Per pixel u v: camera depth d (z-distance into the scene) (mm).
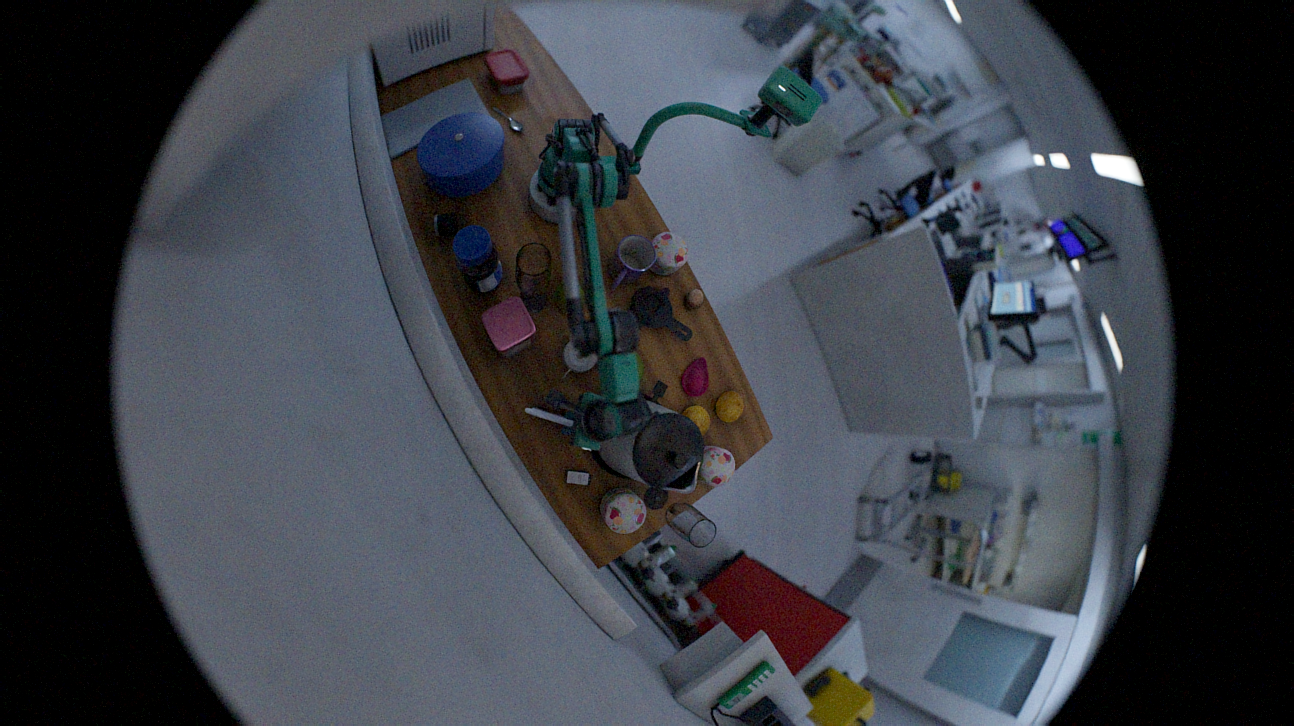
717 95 2016
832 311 1854
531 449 612
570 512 628
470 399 377
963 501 2369
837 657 808
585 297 361
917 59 2560
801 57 1455
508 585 247
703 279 1807
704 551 1710
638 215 719
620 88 1727
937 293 1154
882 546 2381
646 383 700
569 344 606
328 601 63
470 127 509
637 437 460
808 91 337
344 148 267
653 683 390
